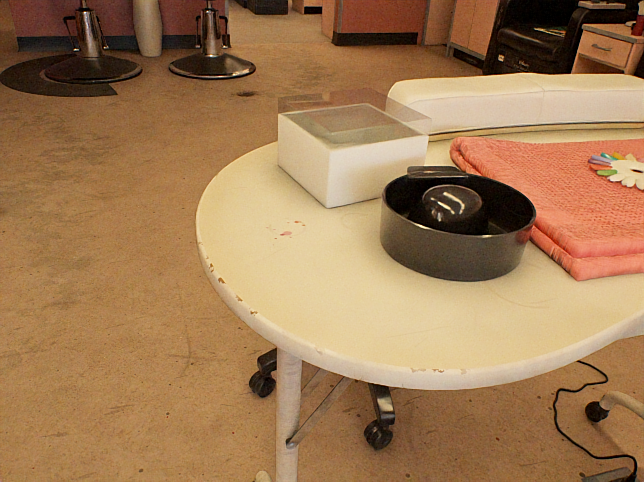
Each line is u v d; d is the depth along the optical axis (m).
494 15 3.746
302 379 1.284
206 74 3.437
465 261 0.427
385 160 0.540
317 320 0.388
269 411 1.197
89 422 1.147
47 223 1.832
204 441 1.121
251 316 0.394
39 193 2.013
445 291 0.427
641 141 0.698
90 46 3.308
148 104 2.958
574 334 0.390
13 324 1.395
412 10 4.568
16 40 4.079
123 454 1.085
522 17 3.139
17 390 1.211
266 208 0.529
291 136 0.570
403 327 0.387
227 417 1.177
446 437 1.162
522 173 0.586
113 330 1.395
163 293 1.538
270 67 3.784
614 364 1.384
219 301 1.520
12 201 1.950
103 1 3.806
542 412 1.235
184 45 4.122
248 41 4.474
